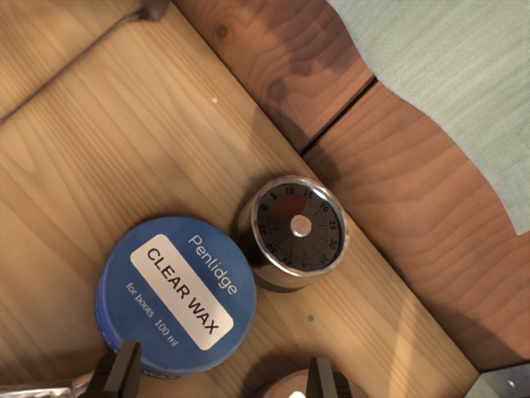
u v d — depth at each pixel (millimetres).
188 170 427
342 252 401
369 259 457
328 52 398
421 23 221
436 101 248
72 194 389
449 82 238
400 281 460
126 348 234
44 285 362
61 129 403
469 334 444
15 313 350
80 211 387
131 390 227
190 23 483
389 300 449
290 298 419
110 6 455
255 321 403
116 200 399
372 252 460
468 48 221
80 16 442
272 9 412
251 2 423
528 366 414
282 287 405
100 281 344
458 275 421
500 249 383
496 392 452
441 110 250
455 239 405
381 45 241
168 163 424
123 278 344
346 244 404
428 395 431
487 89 232
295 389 357
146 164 417
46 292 361
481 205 375
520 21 204
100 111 419
